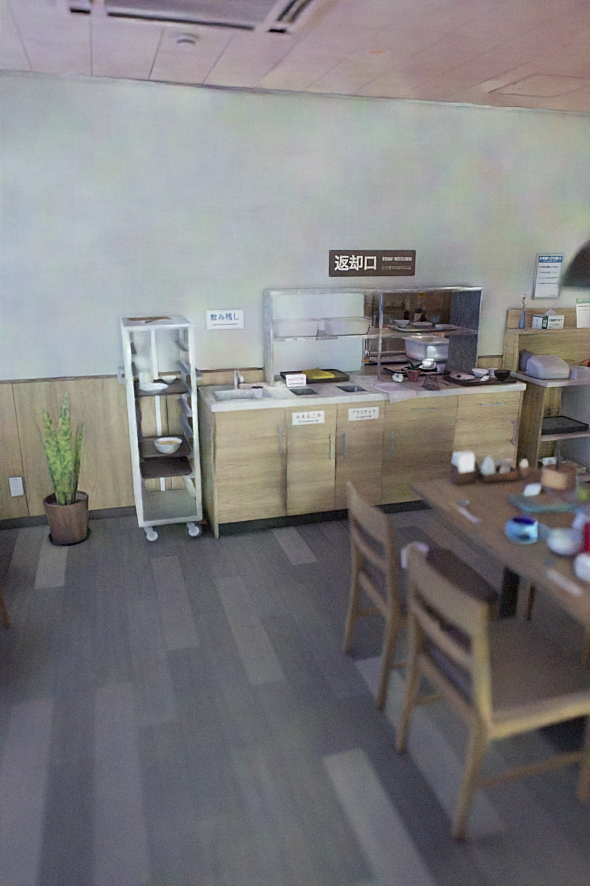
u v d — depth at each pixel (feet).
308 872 5.992
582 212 15.109
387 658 7.889
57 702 8.228
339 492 13.355
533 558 6.973
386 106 13.128
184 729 7.770
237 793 6.859
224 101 12.231
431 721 7.908
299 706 8.163
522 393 13.985
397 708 8.130
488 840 6.319
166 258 12.716
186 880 5.914
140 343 13.025
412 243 14.108
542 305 15.497
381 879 5.927
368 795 6.836
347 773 7.122
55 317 12.428
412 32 9.094
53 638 9.576
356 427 13.050
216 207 12.721
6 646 9.382
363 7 8.153
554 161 14.542
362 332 13.910
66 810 6.648
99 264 12.392
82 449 13.280
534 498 8.524
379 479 13.546
